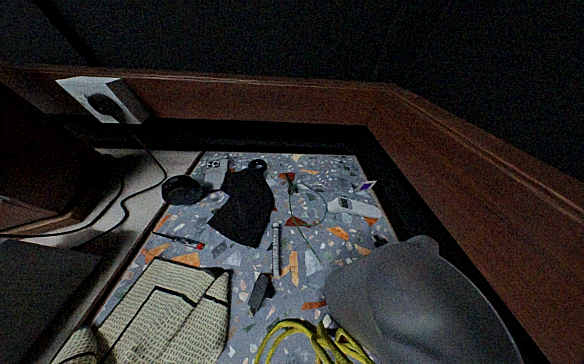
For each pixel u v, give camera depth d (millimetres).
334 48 325
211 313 222
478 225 161
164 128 455
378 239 320
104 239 303
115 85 288
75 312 227
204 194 392
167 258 283
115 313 226
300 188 424
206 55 331
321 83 321
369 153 468
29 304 191
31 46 315
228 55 332
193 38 308
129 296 240
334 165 503
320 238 325
